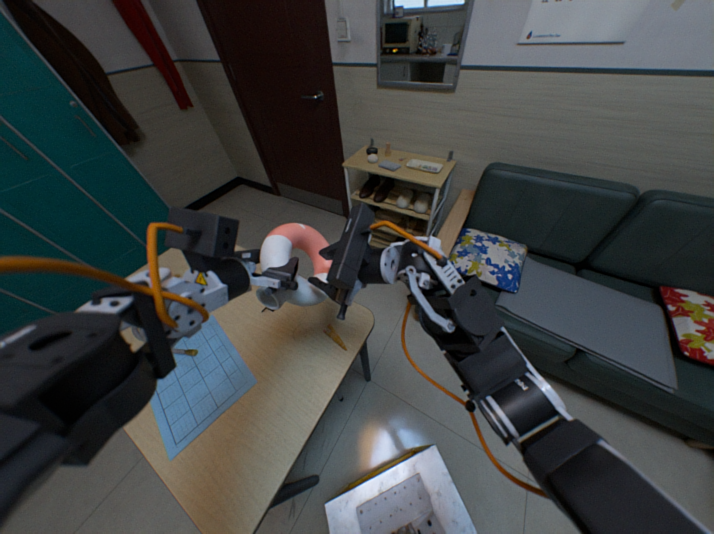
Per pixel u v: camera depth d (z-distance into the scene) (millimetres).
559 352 915
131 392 168
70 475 1064
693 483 927
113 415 160
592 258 1096
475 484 963
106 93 1564
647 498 157
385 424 1119
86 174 1372
